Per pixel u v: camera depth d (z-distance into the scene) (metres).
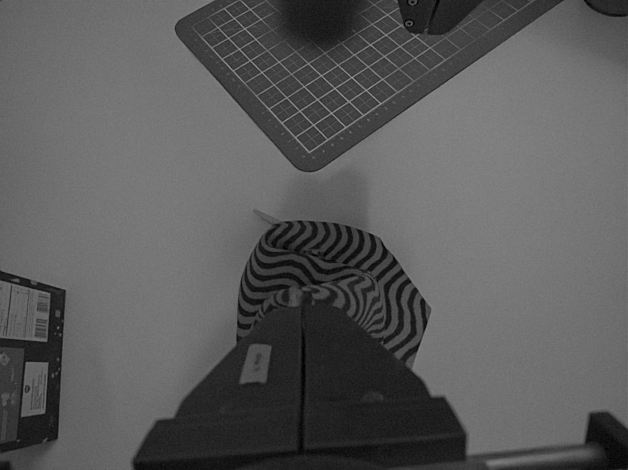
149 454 0.070
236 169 0.363
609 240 0.315
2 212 0.359
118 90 0.411
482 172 0.347
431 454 0.071
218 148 0.373
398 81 0.391
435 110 0.377
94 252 0.337
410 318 0.297
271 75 0.403
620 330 0.287
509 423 0.267
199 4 0.458
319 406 0.081
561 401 0.271
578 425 0.264
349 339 0.122
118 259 0.333
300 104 0.386
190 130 0.384
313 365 0.108
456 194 0.340
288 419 0.077
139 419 0.282
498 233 0.323
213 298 0.315
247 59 0.414
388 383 0.097
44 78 0.424
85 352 0.303
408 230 0.329
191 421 0.079
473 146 0.358
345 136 0.368
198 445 0.072
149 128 0.388
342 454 0.070
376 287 0.255
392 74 0.395
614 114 0.364
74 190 0.364
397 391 0.094
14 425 0.244
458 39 0.409
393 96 0.383
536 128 0.362
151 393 0.288
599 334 0.287
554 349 0.285
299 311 0.147
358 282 0.235
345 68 0.402
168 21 0.449
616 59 0.390
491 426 0.267
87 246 0.340
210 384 0.103
